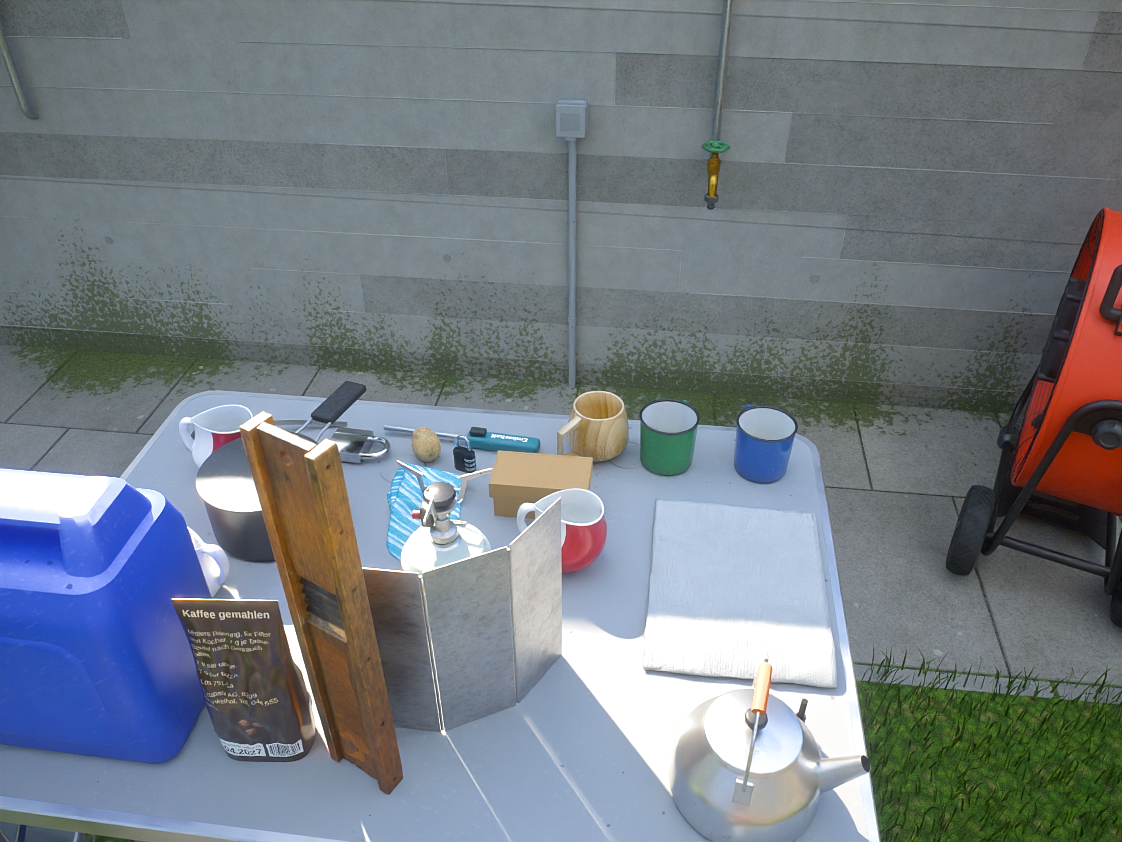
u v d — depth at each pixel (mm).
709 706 875
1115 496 1870
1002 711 1778
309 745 931
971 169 2180
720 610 1080
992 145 2140
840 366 2552
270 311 2677
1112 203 2185
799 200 2279
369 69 2213
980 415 2570
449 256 2495
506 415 1406
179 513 896
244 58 2234
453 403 2619
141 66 2277
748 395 2649
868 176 2221
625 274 2463
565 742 944
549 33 2112
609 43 2109
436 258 2504
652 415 1307
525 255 2465
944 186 2212
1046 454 1828
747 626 1047
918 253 2324
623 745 941
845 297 2424
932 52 2034
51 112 2381
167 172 2445
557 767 921
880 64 2064
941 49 2028
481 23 2117
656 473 1287
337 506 676
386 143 2323
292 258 2559
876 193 2244
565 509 1167
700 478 1285
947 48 2025
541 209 2380
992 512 2162
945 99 2092
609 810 883
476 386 2688
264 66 2240
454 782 907
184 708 923
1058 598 2015
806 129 2172
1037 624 1955
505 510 1215
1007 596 2020
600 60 2135
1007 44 2004
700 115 2184
